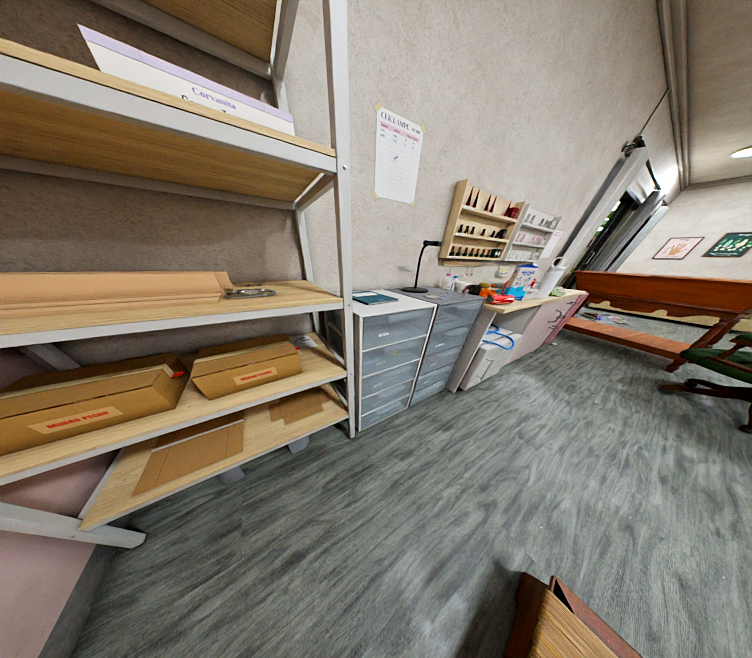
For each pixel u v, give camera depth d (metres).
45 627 0.389
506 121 0.835
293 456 0.825
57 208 0.408
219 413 0.456
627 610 0.487
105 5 0.321
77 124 0.246
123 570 0.518
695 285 1.431
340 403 0.825
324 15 0.235
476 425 1.014
